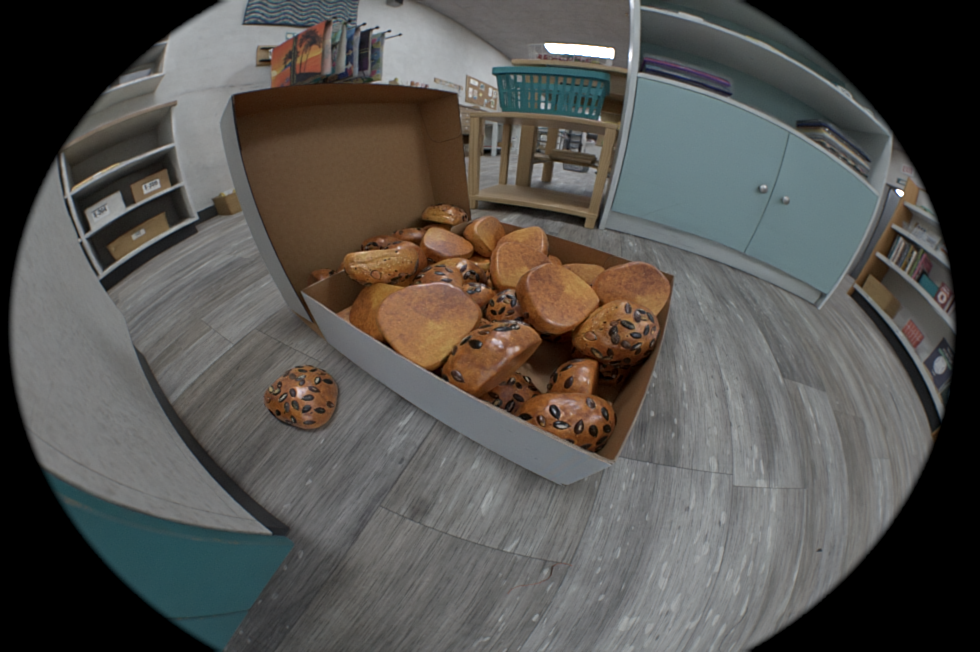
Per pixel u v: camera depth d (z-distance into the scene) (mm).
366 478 217
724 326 430
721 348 379
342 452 236
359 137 338
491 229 456
